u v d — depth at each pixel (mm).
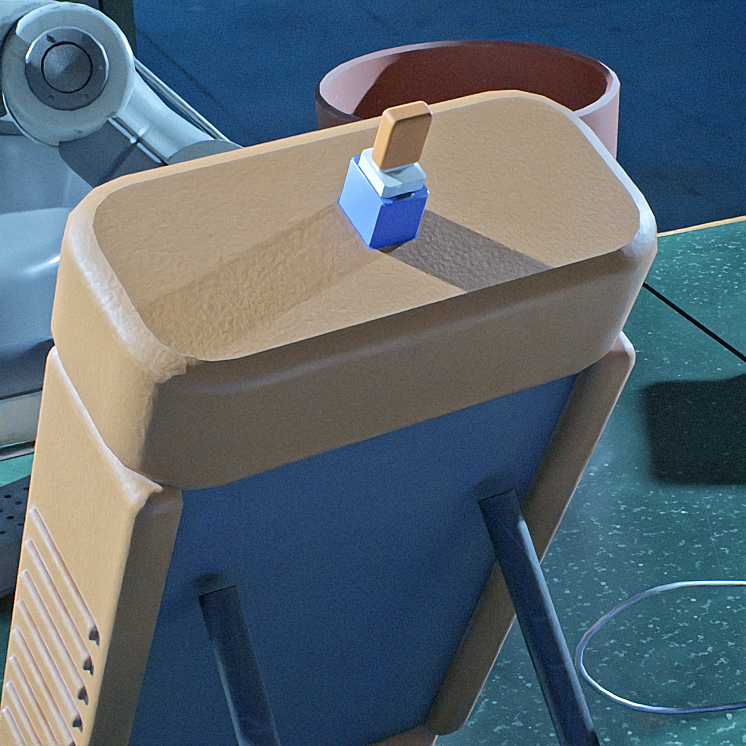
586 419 302
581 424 303
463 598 339
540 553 330
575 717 307
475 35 3385
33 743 325
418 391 270
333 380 257
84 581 284
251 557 291
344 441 270
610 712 422
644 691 428
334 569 307
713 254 644
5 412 405
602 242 275
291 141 276
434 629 342
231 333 251
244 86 3181
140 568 269
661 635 447
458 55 565
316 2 3614
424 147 280
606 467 519
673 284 623
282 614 309
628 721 419
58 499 285
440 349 264
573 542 485
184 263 257
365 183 262
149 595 275
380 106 563
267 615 307
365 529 302
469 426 293
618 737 414
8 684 331
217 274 257
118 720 299
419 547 316
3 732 343
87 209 260
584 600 462
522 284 268
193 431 252
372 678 345
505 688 431
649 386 560
